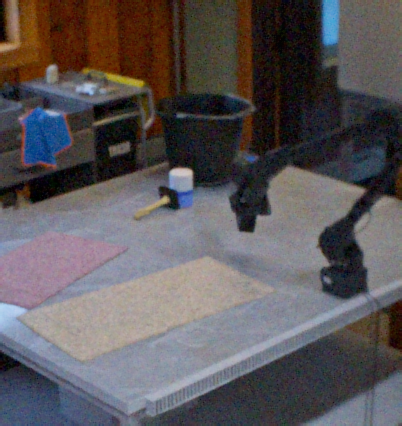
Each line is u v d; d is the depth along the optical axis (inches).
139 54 197.82
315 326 121.64
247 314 124.32
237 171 129.23
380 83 190.77
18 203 168.43
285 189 158.60
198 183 160.11
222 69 198.29
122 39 194.28
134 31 195.42
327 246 126.14
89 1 187.06
